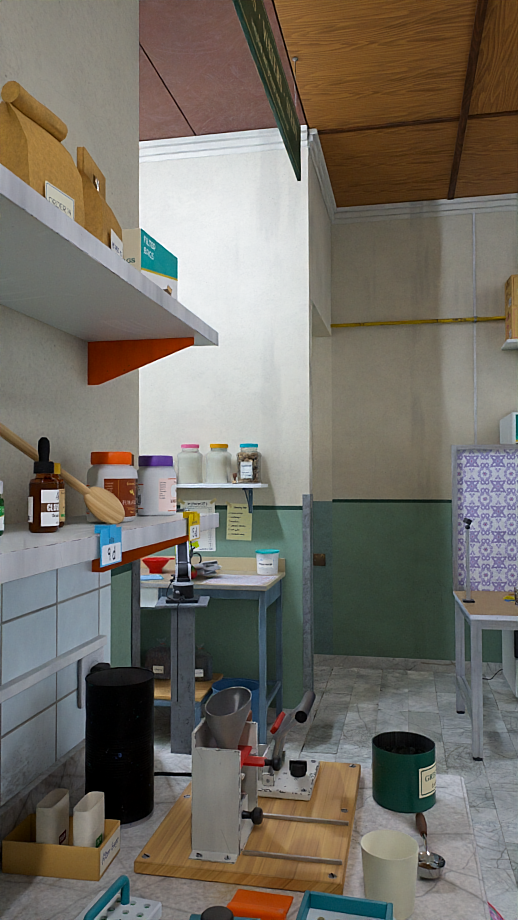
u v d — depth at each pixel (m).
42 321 1.050
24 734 0.982
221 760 0.891
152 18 3.068
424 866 0.880
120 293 0.892
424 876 0.852
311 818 0.970
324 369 5.230
